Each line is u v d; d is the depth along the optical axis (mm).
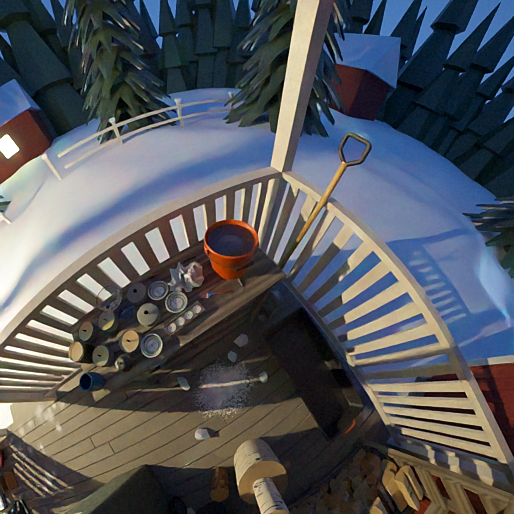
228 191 704
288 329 1371
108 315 692
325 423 1084
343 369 1098
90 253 605
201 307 717
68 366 1086
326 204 655
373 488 541
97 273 686
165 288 749
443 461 402
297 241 879
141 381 1000
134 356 666
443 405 426
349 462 887
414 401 619
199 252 817
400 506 403
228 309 708
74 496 924
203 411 1219
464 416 315
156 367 965
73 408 1249
